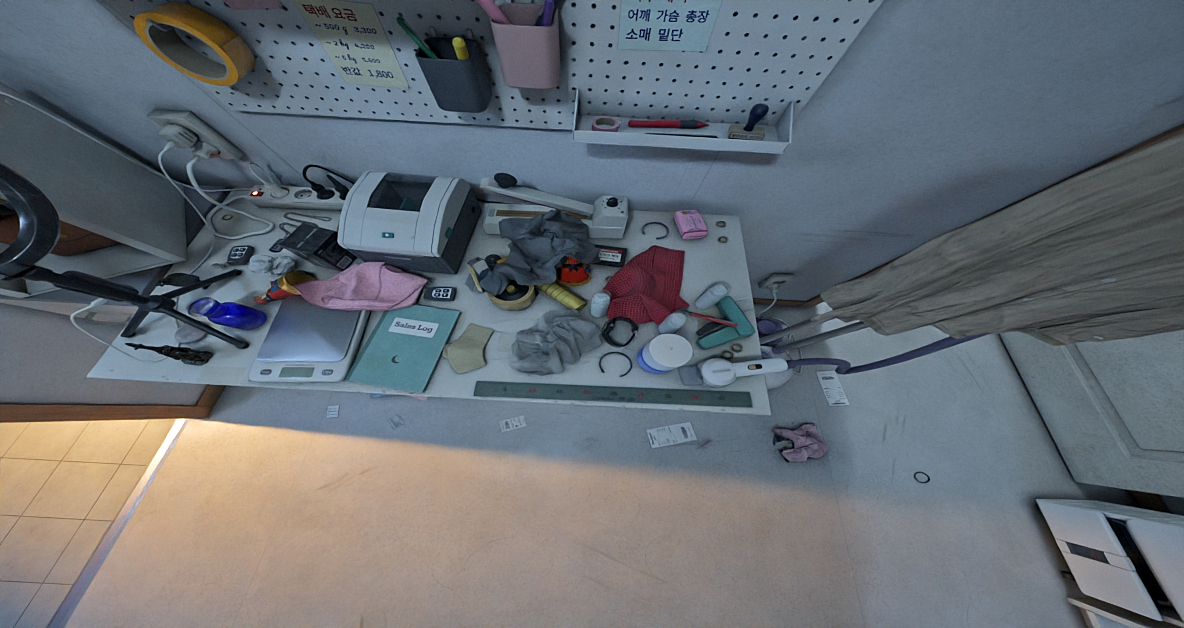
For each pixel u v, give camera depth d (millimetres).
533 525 1143
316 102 606
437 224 651
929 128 609
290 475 1191
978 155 662
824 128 621
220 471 1191
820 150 671
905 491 1222
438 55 506
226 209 836
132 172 746
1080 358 1269
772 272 1237
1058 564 1134
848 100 565
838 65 510
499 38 428
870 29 462
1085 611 1068
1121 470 1143
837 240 997
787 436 1259
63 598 1024
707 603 1061
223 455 1214
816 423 1323
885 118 594
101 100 648
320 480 1187
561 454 1247
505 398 644
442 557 1096
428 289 736
